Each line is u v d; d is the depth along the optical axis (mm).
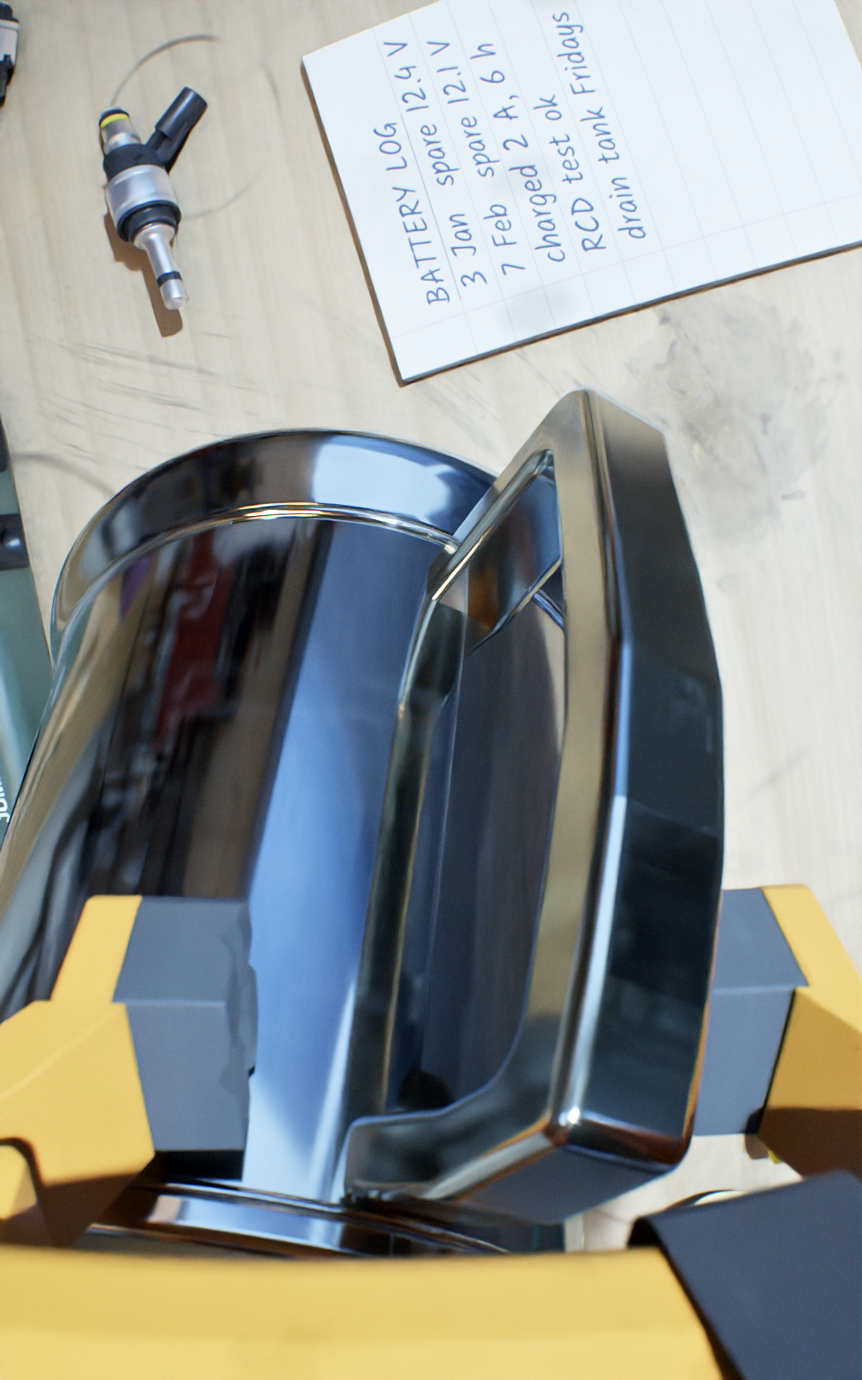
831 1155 86
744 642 299
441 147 289
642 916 82
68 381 339
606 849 84
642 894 83
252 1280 53
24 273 336
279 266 314
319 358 316
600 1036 76
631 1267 53
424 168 291
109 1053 84
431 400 310
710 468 293
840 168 262
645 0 265
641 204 278
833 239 266
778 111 263
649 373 292
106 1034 83
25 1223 66
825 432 282
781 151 265
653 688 94
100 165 322
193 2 304
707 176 272
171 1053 88
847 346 276
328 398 318
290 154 306
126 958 90
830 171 263
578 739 94
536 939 86
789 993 87
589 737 92
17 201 332
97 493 343
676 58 267
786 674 298
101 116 310
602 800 86
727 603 299
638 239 280
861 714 294
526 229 287
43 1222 70
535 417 303
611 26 269
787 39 258
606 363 295
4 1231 62
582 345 295
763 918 95
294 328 316
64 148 324
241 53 303
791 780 303
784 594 294
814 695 297
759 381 285
